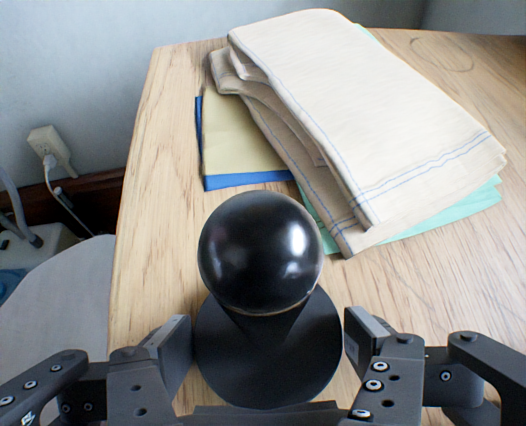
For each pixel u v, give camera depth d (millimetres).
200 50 278
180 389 117
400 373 52
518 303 127
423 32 300
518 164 181
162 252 156
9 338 374
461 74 248
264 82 212
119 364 71
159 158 195
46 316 411
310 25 238
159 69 262
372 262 147
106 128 727
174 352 98
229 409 56
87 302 421
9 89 566
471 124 169
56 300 427
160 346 87
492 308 127
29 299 418
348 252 144
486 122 207
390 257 148
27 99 600
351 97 178
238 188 177
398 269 144
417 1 542
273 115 201
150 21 525
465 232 153
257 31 238
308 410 54
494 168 157
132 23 520
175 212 170
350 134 161
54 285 437
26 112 627
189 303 140
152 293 143
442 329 125
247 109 216
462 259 144
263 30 238
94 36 523
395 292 138
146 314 137
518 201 163
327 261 149
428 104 177
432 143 164
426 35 296
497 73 252
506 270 138
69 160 791
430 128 168
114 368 69
